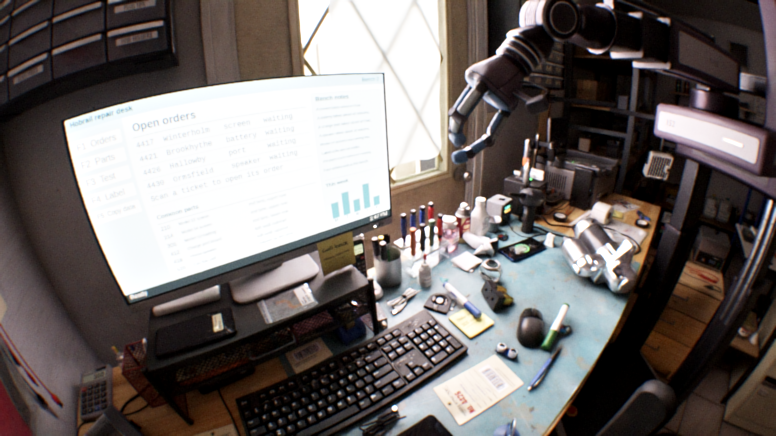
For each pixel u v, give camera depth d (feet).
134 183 0.999
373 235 3.482
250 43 2.056
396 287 2.419
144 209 1.052
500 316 1.998
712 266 2.728
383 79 1.633
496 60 1.161
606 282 2.053
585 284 2.194
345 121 1.565
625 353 2.963
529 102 1.043
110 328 1.757
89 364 1.470
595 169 3.402
